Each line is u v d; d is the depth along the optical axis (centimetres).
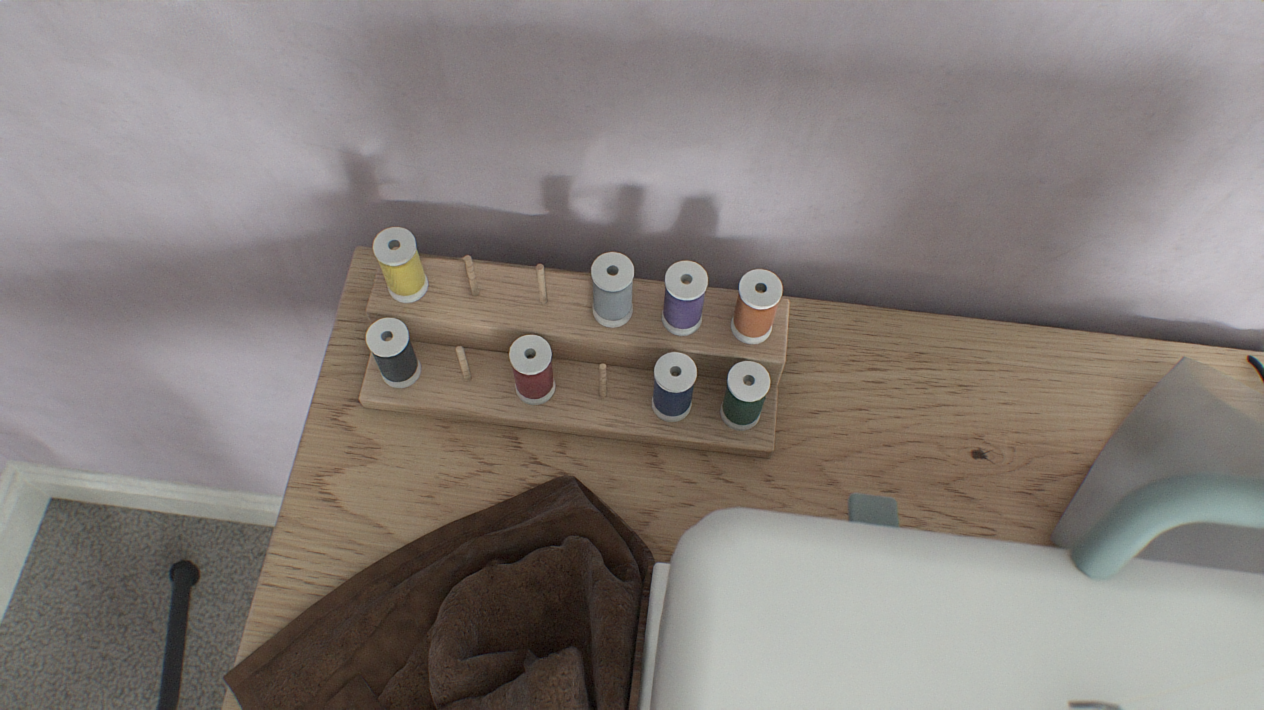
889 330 67.3
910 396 65.2
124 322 90.6
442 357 64.6
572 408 63.1
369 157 64.1
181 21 55.4
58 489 136.4
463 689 54.0
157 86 60.7
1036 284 66.9
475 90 57.3
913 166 58.1
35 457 130.1
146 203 72.4
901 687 30.8
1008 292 68.1
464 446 63.5
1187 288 65.1
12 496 132.6
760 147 58.4
